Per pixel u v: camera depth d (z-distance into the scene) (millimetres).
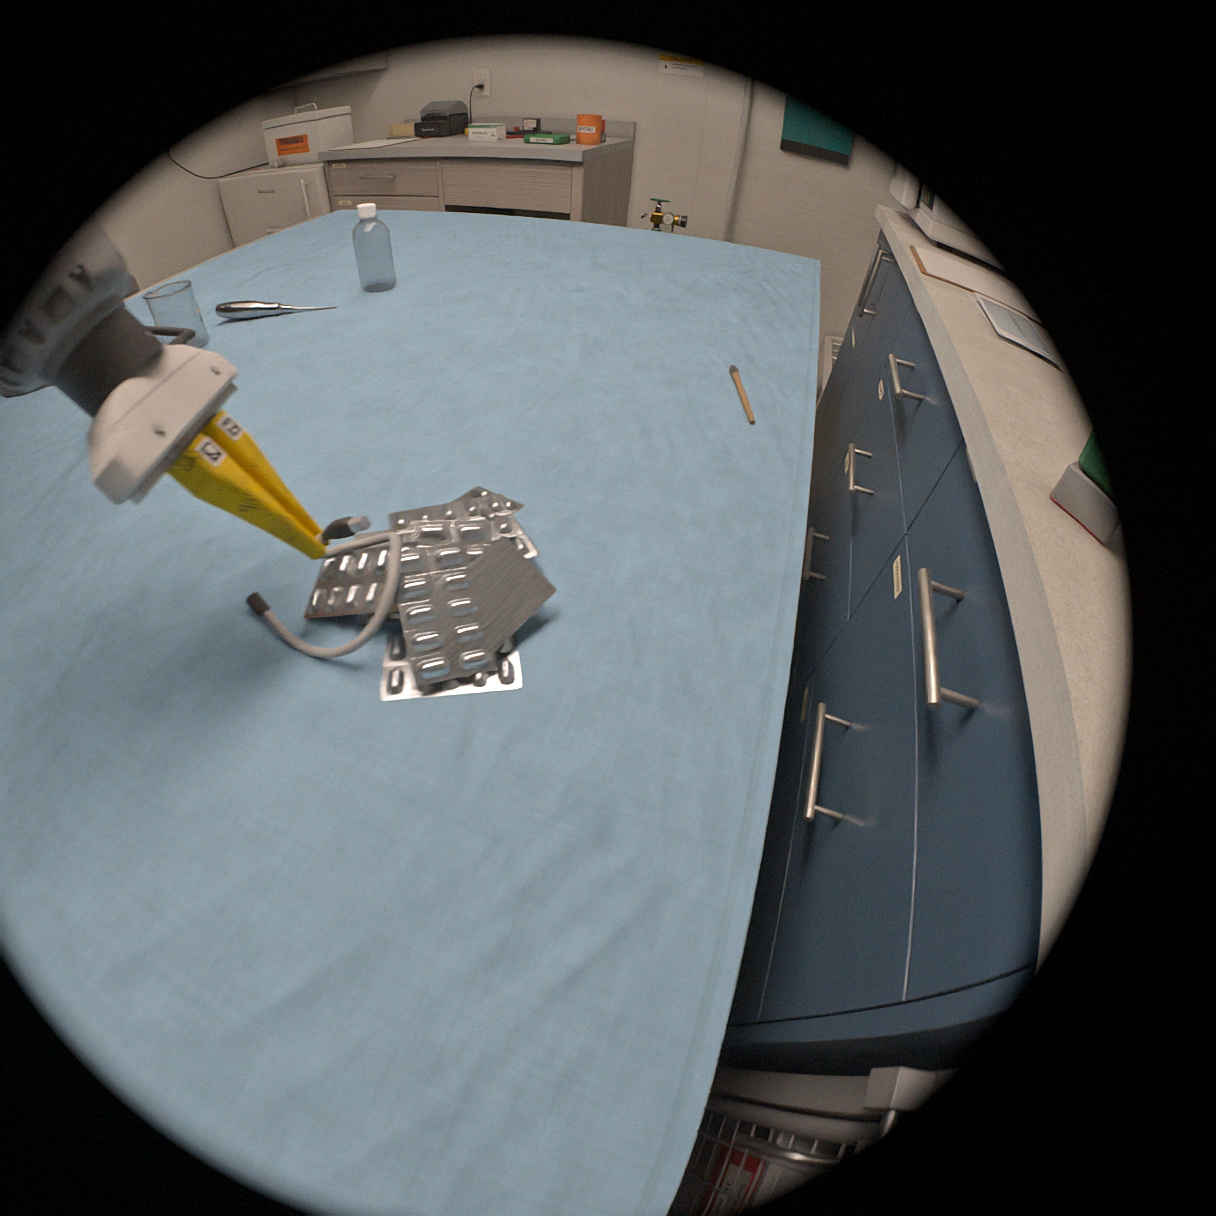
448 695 351
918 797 365
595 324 750
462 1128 209
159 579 423
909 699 429
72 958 243
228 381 309
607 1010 239
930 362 599
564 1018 238
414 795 308
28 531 472
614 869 282
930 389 580
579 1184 194
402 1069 223
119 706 345
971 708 325
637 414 581
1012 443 344
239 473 303
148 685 356
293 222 1843
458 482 501
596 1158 201
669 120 1609
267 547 445
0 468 556
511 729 335
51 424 615
